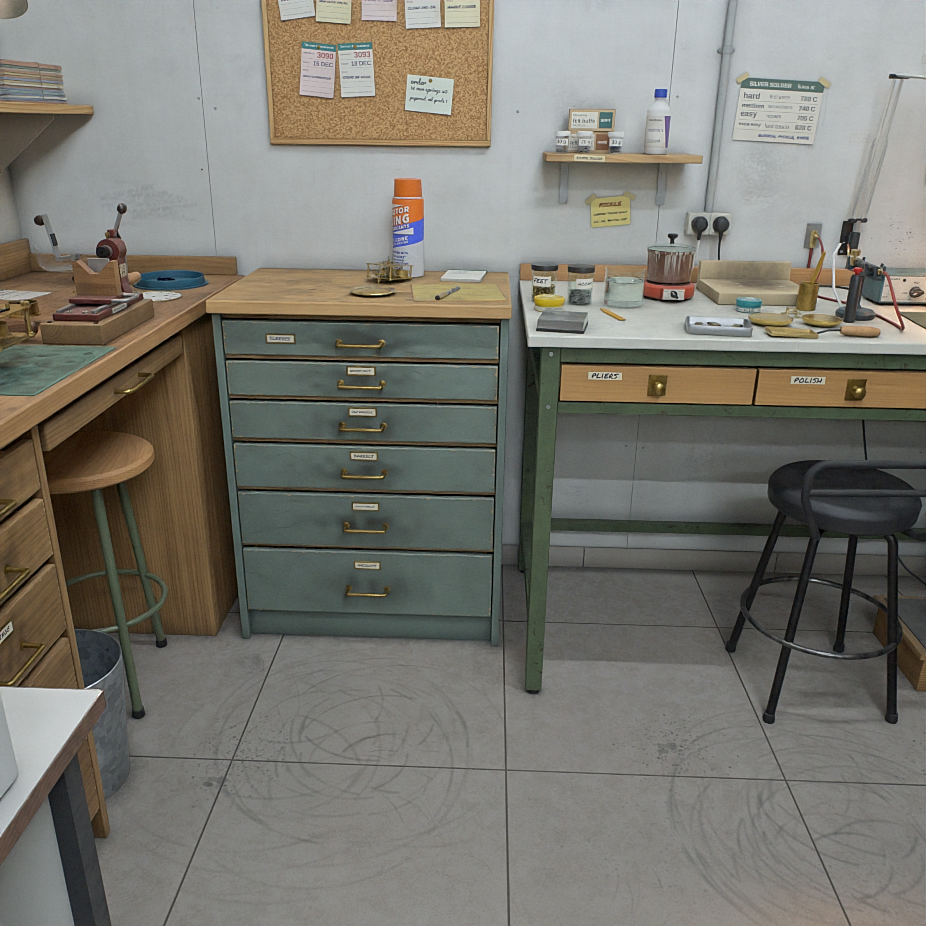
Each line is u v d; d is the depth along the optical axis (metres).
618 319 1.896
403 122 2.242
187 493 2.169
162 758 1.877
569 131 2.114
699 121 2.224
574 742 1.941
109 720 1.711
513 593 2.554
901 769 1.871
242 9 2.170
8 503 1.246
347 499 2.149
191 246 2.395
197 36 2.197
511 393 2.516
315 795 1.780
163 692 2.094
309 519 2.174
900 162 2.241
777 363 1.774
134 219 2.373
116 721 1.736
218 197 2.343
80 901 0.934
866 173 2.196
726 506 2.622
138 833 1.679
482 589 2.229
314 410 2.065
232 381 2.046
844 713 2.047
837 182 2.265
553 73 2.195
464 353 1.998
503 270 2.385
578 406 1.828
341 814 1.732
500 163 2.281
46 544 1.408
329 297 2.002
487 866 1.614
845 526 1.827
